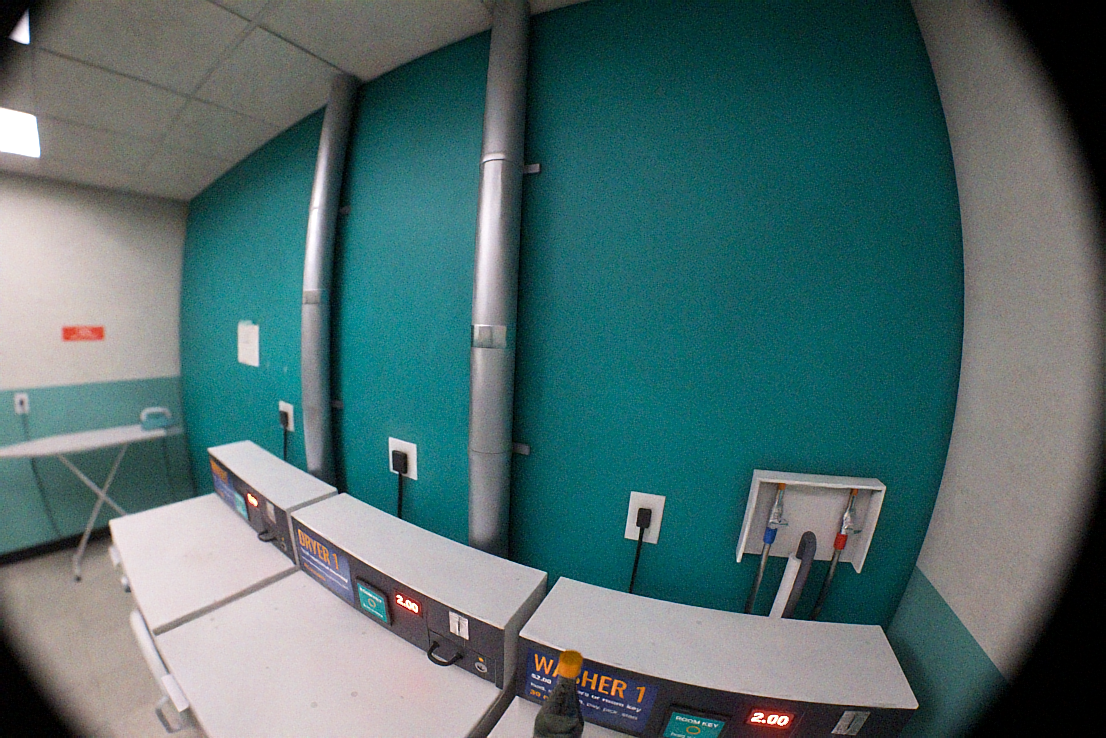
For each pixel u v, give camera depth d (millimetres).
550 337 870
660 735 429
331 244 1165
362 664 604
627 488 797
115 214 1698
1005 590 246
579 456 847
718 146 676
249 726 383
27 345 1248
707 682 412
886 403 542
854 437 574
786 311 638
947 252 465
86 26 496
